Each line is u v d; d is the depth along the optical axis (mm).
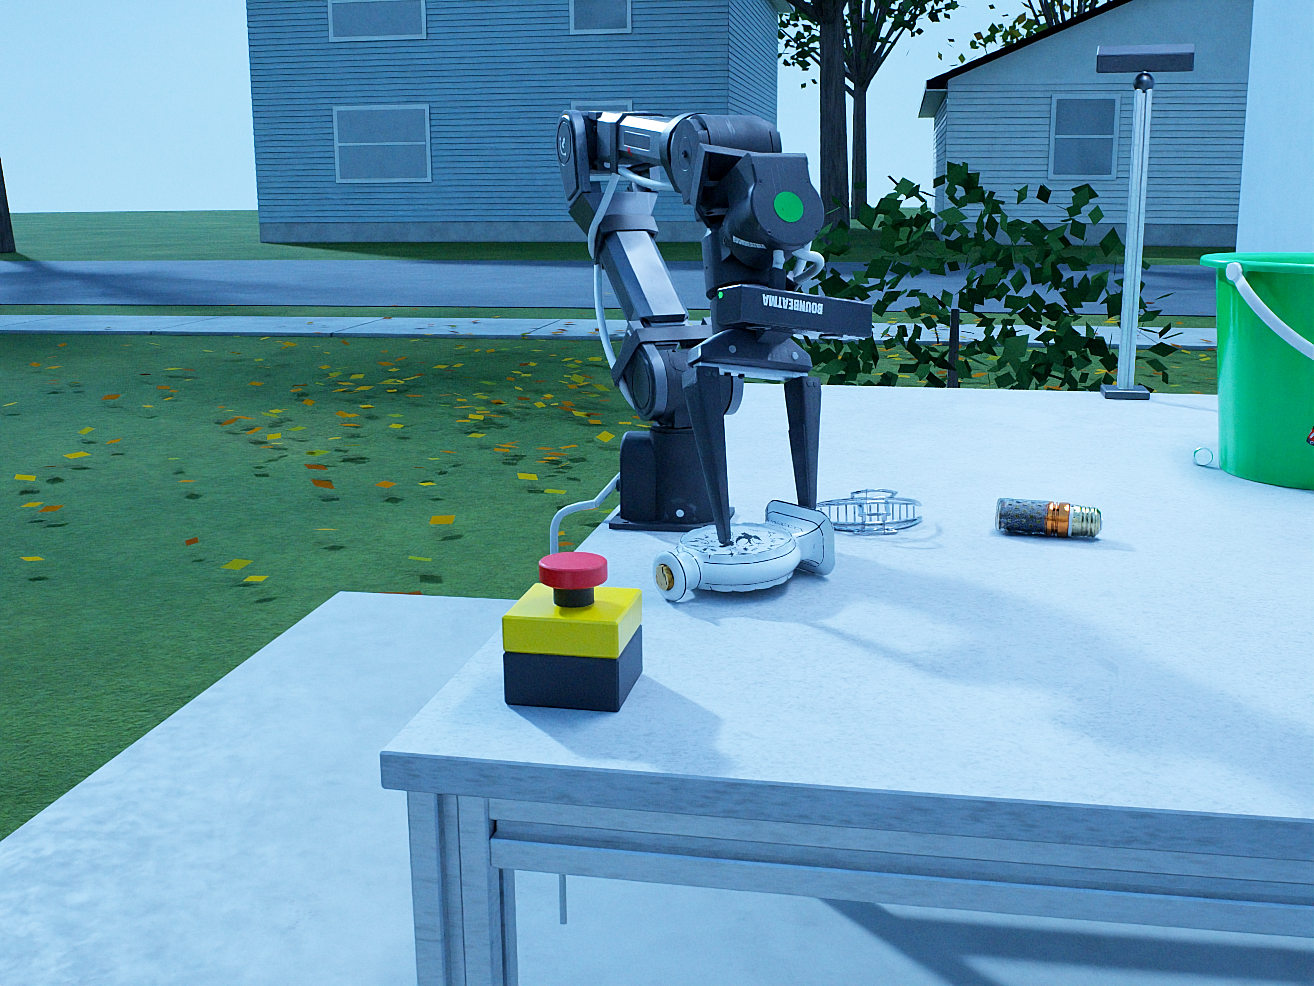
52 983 1767
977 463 1460
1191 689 808
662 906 1964
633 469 1194
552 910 1954
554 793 713
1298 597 984
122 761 2462
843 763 710
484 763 717
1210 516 1224
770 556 983
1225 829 648
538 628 777
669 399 1158
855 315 1020
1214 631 911
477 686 822
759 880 712
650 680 830
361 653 3032
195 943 1866
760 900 1979
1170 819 653
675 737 745
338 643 3099
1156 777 689
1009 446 1552
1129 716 768
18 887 2013
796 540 1025
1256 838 647
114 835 2179
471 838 740
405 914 1944
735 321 969
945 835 687
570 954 1841
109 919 1926
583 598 795
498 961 765
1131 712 774
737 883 715
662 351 1172
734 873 714
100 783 2370
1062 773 695
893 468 1437
